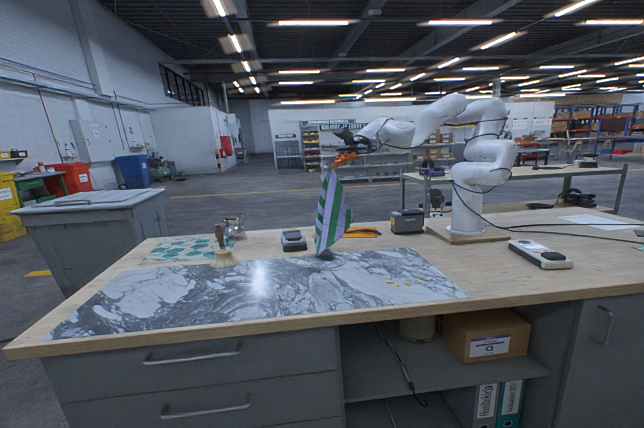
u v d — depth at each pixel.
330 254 1.028
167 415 0.723
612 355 0.890
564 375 0.906
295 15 9.542
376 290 0.793
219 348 0.726
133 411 0.749
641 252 0.960
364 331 1.163
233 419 0.793
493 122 1.124
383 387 0.903
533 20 7.701
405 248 1.072
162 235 2.035
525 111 10.909
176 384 0.741
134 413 0.751
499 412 1.050
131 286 0.872
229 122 13.645
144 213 1.797
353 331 1.166
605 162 9.653
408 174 2.658
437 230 1.210
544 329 0.945
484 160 1.117
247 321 0.683
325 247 0.988
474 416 1.041
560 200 2.948
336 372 0.789
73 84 6.663
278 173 10.199
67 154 6.090
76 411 0.729
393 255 1.015
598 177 6.954
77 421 0.738
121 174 8.203
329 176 0.974
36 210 1.548
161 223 2.040
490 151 1.078
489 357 0.987
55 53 6.215
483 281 0.818
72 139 6.426
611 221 1.275
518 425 1.116
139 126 9.594
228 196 6.508
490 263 0.927
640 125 20.024
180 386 0.744
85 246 1.660
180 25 9.898
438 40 11.451
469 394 1.050
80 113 6.662
